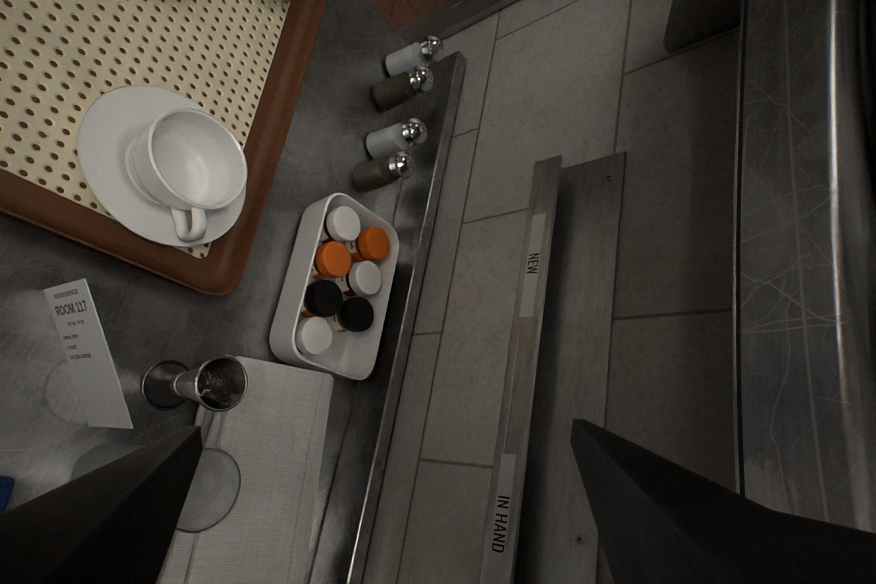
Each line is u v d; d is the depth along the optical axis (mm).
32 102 477
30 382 461
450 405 640
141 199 517
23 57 476
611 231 589
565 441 533
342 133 733
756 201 203
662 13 669
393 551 614
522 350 571
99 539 84
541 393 567
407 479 638
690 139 582
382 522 637
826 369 172
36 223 454
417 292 724
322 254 631
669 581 87
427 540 592
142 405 519
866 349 199
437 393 658
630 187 603
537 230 618
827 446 165
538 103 739
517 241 671
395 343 692
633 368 526
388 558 614
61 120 490
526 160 713
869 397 189
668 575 87
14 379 454
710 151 564
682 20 598
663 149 597
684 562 83
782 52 219
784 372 178
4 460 446
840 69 210
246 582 521
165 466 106
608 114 660
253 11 643
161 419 530
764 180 204
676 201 565
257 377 542
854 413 165
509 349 581
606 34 711
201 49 591
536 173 652
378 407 669
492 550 511
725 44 601
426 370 683
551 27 780
